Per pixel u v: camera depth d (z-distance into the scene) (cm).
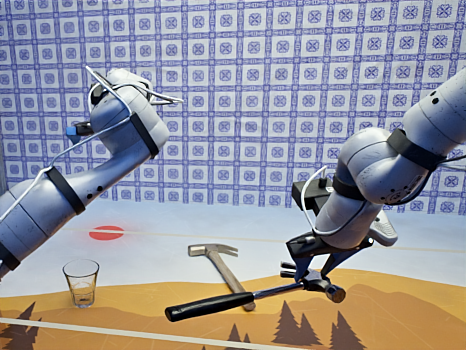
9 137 194.1
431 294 120.2
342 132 164.6
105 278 134.9
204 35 165.8
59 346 107.7
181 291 126.8
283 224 163.2
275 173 173.9
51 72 182.2
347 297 120.7
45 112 187.4
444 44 150.3
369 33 154.1
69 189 68.5
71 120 185.9
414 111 60.7
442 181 161.9
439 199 163.7
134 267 140.0
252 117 170.0
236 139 173.6
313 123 165.9
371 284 125.8
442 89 58.4
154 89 175.1
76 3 172.6
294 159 170.9
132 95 70.3
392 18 151.5
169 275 134.8
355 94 160.2
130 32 171.2
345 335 106.8
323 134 166.2
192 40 167.1
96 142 186.2
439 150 59.6
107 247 153.0
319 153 168.4
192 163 179.9
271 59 163.1
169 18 166.8
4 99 189.8
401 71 155.2
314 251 82.2
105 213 179.6
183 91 172.9
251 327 111.0
